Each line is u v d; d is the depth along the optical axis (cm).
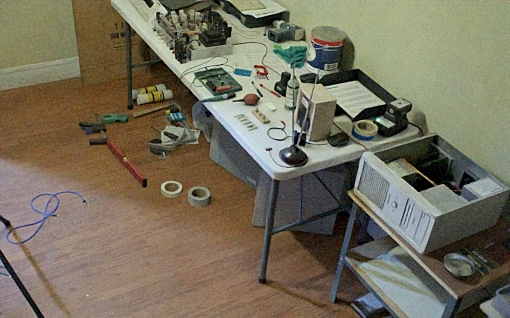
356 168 327.0
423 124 276.7
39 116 387.9
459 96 255.0
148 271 293.6
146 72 443.8
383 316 284.6
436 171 255.1
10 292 276.4
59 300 275.3
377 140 265.1
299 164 244.0
